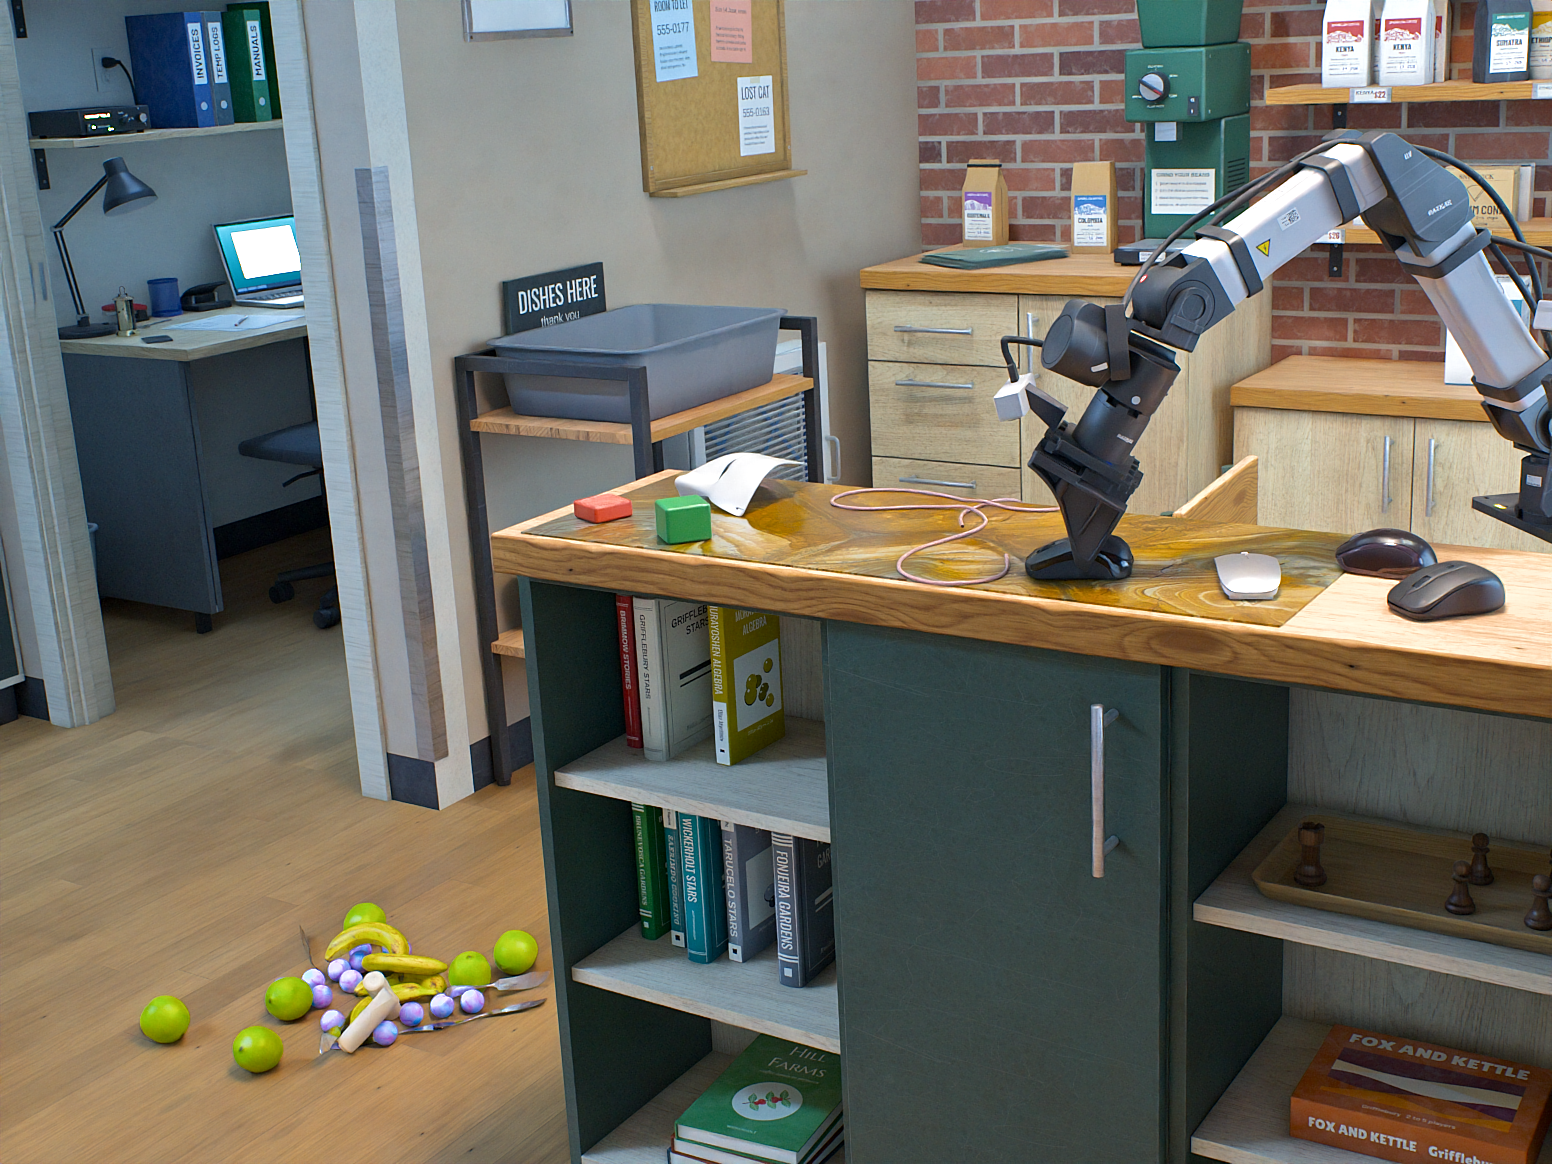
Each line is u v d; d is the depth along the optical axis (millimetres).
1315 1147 1881
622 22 3950
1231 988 1972
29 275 4073
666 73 4071
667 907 2395
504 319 3743
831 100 4655
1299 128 4493
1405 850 1912
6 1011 3037
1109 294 4231
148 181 5311
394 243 3468
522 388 3624
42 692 4350
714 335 3634
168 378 4768
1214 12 4252
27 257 4078
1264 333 4609
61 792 3934
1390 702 1972
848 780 1987
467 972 2967
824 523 2102
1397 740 1979
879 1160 2097
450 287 3605
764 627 2265
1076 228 4603
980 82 4896
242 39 5227
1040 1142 1973
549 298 3803
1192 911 1846
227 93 5181
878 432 4668
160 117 5197
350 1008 2988
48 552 4202
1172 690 1782
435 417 3609
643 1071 2482
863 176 4818
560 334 3807
